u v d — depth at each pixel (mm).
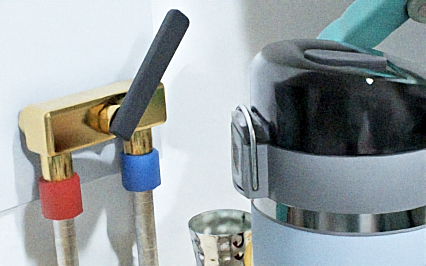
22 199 651
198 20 735
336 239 329
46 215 635
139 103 625
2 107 627
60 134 611
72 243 647
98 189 700
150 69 626
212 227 655
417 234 330
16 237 659
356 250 329
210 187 777
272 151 336
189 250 775
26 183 650
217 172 780
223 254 617
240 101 782
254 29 778
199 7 733
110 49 677
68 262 649
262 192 342
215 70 757
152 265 701
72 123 615
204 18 739
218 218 654
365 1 433
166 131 734
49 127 605
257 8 776
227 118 776
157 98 660
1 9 613
